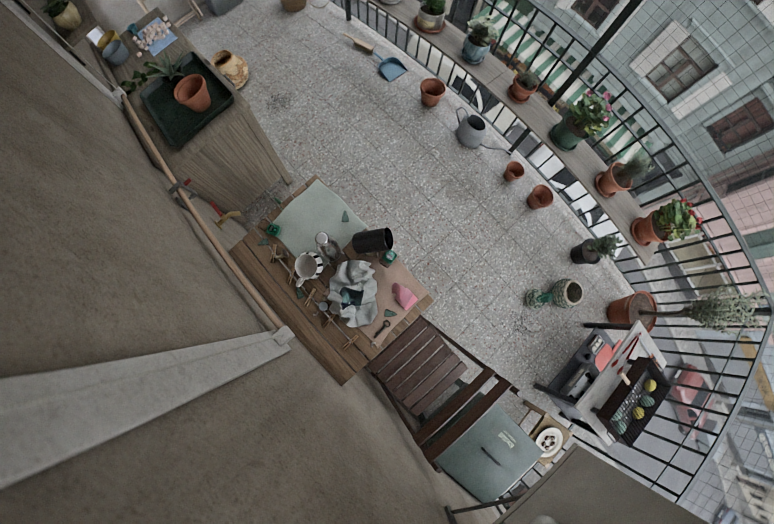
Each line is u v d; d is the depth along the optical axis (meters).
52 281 0.255
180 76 1.050
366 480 0.600
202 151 1.133
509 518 0.505
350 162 1.997
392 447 0.953
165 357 0.364
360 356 1.098
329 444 0.617
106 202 0.493
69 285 0.280
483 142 2.067
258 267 1.131
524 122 1.426
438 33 1.494
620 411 1.136
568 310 1.906
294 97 2.066
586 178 1.389
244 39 2.153
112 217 0.485
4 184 0.236
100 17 1.579
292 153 1.992
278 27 2.182
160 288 0.501
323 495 0.431
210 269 0.826
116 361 0.272
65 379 0.191
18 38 0.394
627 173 1.220
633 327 1.390
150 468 0.220
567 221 2.006
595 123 1.180
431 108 2.092
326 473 0.501
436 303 1.878
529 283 1.923
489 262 1.932
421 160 2.020
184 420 0.320
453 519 0.724
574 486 0.458
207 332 0.553
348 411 0.914
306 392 0.762
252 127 1.258
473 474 1.180
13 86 0.324
